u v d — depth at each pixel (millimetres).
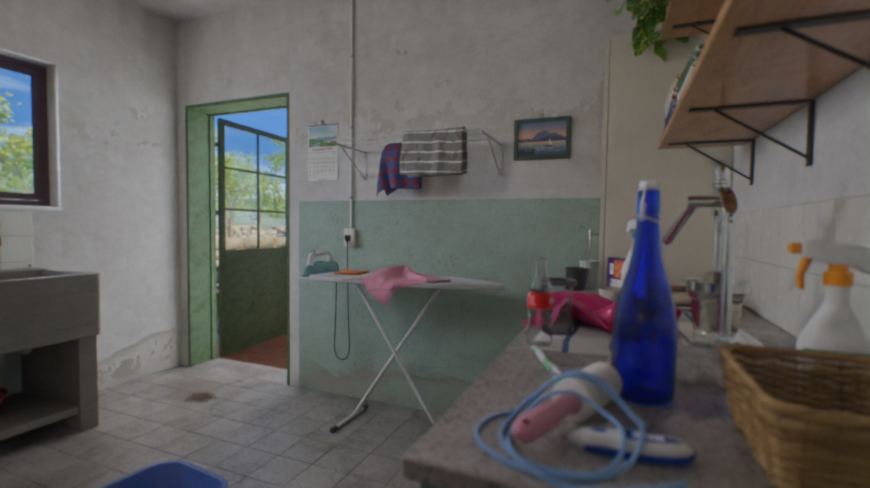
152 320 3308
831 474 369
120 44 3039
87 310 2350
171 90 3392
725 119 1118
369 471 2038
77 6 2794
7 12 2478
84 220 2867
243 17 3156
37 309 2147
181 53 3406
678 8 1316
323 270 2610
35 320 2141
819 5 549
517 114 2435
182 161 3446
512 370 733
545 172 2389
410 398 2755
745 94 911
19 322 2084
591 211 2305
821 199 898
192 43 3358
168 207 3398
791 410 373
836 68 759
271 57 3074
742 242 1426
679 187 1671
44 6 2635
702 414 568
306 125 2981
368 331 2854
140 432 2387
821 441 367
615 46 1738
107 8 2956
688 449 444
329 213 2935
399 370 2777
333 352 2965
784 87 863
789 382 551
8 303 2044
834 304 613
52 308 2204
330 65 2890
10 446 2220
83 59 2833
